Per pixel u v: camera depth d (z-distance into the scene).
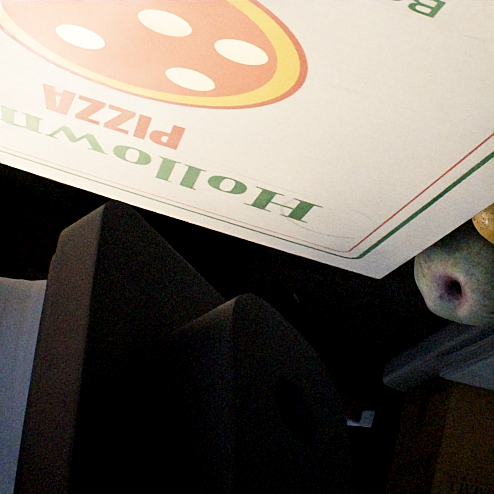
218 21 0.399
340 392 4.216
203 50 0.423
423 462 1.788
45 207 4.122
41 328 0.081
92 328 0.075
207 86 0.453
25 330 0.098
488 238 0.551
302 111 0.456
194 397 0.075
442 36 0.373
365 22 0.376
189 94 0.465
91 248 0.082
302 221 0.585
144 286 0.085
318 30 0.389
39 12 0.424
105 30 0.426
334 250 0.620
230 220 0.613
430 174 0.487
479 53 0.377
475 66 0.387
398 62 0.397
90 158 0.572
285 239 0.621
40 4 0.417
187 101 0.472
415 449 1.853
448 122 0.434
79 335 0.074
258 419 0.074
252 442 0.071
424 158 0.472
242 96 0.455
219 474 0.068
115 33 0.427
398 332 4.412
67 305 0.078
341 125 0.460
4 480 0.089
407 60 0.394
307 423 0.082
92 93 0.489
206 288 0.095
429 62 0.392
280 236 0.619
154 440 0.074
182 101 0.474
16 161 0.607
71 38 0.440
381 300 4.220
